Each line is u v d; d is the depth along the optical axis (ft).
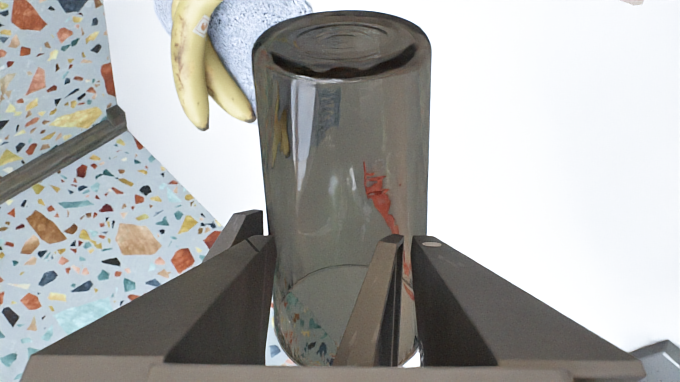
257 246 0.471
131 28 2.567
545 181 1.422
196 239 3.176
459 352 0.295
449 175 1.661
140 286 2.941
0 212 2.940
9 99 2.591
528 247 1.606
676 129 1.109
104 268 2.938
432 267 0.396
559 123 1.293
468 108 1.458
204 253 3.143
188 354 0.254
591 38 1.123
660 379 1.464
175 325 0.261
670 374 1.429
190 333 0.257
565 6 1.121
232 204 2.963
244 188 2.736
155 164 3.363
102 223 3.069
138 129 3.297
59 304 2.775
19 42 2.395
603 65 1.138
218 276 0.362
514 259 1.678
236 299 0.360
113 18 2.639
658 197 1.225
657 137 1.147
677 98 1.072
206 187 3.080
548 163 1.383
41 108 2.812
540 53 1.222
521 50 1.251
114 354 0.224
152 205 3.213
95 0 2.569
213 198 3.104
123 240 3.051
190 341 0.257
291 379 0.199
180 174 3.246
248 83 2.108
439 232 1.858
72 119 3.076
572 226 1.446
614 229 1.359
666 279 1.336
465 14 1.297
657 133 1.142
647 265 1.351
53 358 0.223
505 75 1.319
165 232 3.146
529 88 1.294
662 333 1.442
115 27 2.683
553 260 1.566
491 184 1.562
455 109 1.492
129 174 3.278
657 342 1.472
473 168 1.574
